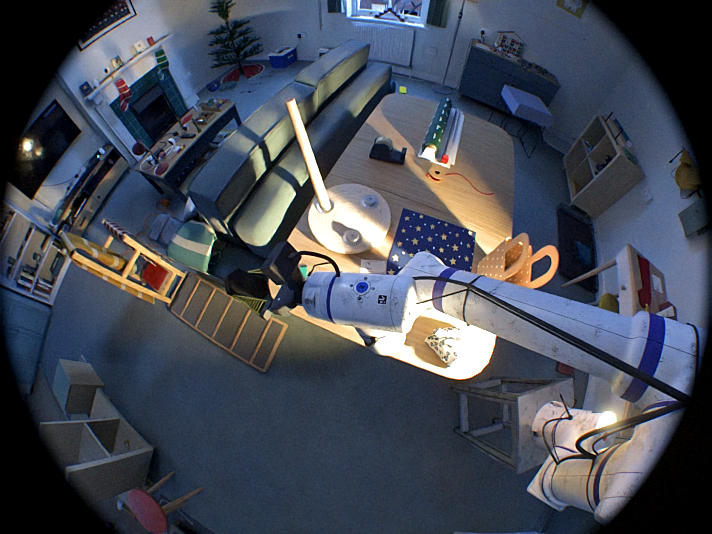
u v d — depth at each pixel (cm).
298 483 108.1
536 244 166.9
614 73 111.4
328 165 108.0
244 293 53.1
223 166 71.5
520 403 67.0
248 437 118.1
